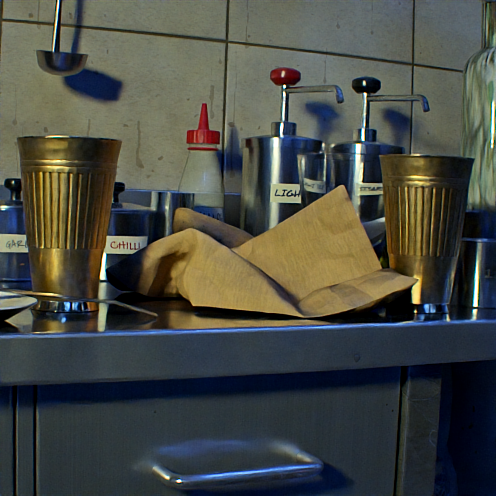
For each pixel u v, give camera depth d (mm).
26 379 608
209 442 705
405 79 1387
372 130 1218
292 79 1161
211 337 663
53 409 651
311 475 703
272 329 684
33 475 657
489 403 1282
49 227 714
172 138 1235
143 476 684
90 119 1185
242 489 720
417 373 779
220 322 698
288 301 758
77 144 705
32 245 726
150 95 1218
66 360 619
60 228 714
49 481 653
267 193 1138
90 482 666
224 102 1266
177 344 652
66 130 1173
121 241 999
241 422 716
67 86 1170
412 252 795
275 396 727
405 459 781
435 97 1413
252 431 720
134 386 677
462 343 760
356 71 1350
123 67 1200
